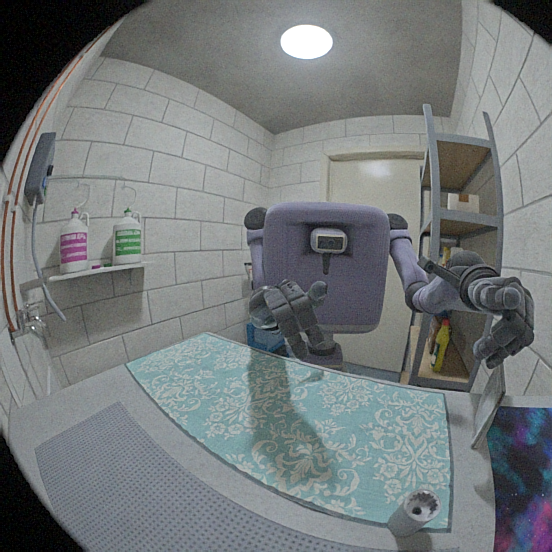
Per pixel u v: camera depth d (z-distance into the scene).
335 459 0.177
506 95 0.274
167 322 1.159
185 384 0.276
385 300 1.811
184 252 1.226
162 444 0.158
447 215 0.713
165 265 1.102
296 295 0.197
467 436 0.185
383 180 1.597
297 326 0.188
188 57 0.482
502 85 0.257
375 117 1.380
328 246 0.572
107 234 0.697
